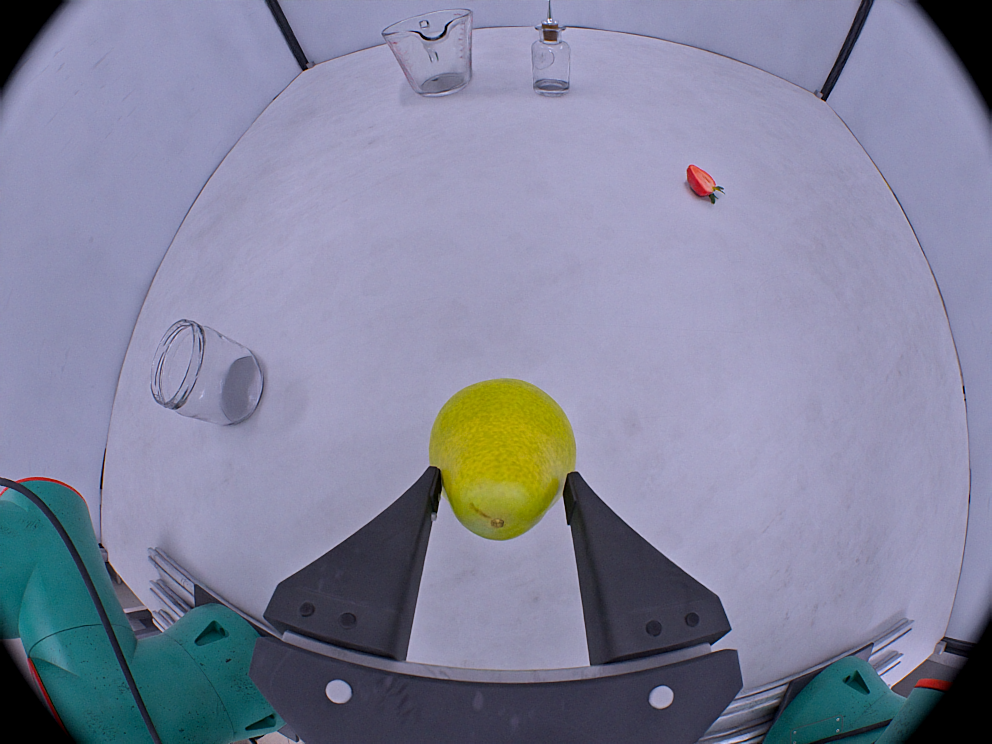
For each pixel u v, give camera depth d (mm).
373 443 259
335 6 444
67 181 163
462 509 99
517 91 397
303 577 73
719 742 112
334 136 418
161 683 76
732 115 351
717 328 253
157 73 236
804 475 200
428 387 268
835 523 177
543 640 195
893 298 226
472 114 384
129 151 263
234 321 323
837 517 178
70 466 228
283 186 393
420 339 282
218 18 283
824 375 222
